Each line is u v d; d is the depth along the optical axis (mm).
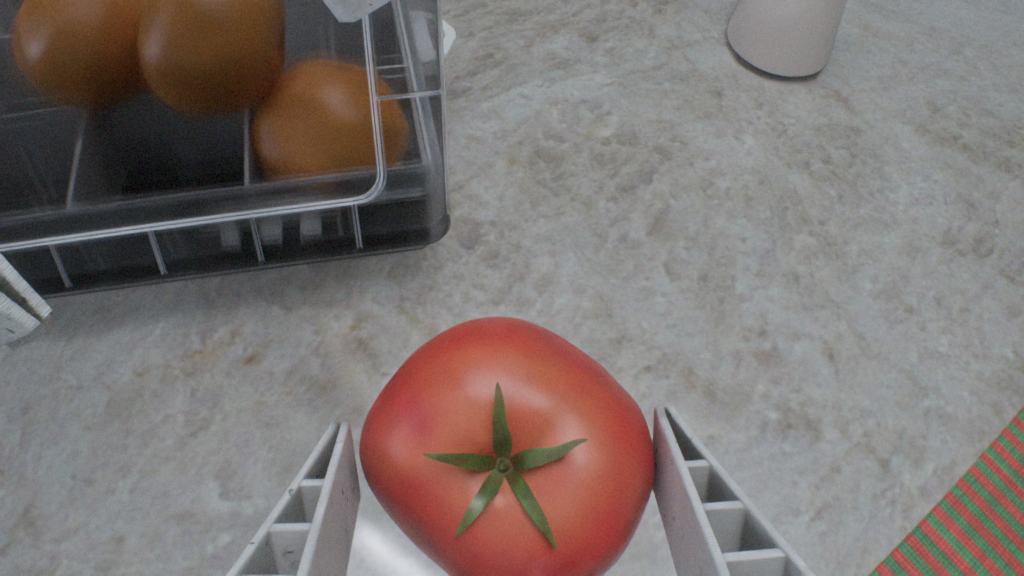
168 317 308
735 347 314
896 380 309
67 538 253
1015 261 350
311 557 130
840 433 294
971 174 382
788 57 399
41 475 266
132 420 281
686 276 334
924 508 277
